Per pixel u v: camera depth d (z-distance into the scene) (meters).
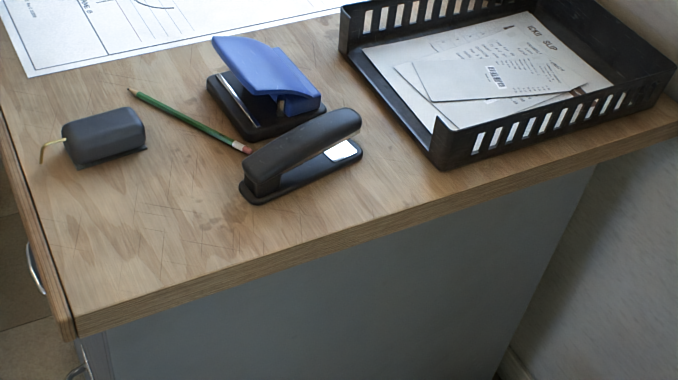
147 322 0.747
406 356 1.111
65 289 0.676
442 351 1.164
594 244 1.209
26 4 0.971
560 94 0.963
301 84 0.851
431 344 1.125
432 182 0.829
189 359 0.831
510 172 0.856
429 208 0.818
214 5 1.021
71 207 0.743
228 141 0.828
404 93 0.926
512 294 1.143
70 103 0.850
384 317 0.989
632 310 1.173
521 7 1.100
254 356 0.895
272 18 1.016
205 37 0.967
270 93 0.804
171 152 0.814
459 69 0.971
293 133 0.776
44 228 0.721
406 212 0.801
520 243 1.035
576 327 1.306
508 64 0.992
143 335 0.759
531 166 0.867
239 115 0.845
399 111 0.902
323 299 0.882
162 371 0.821
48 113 0.834
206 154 0.818
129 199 0.760
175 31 0.969
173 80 0.899
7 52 0.900
